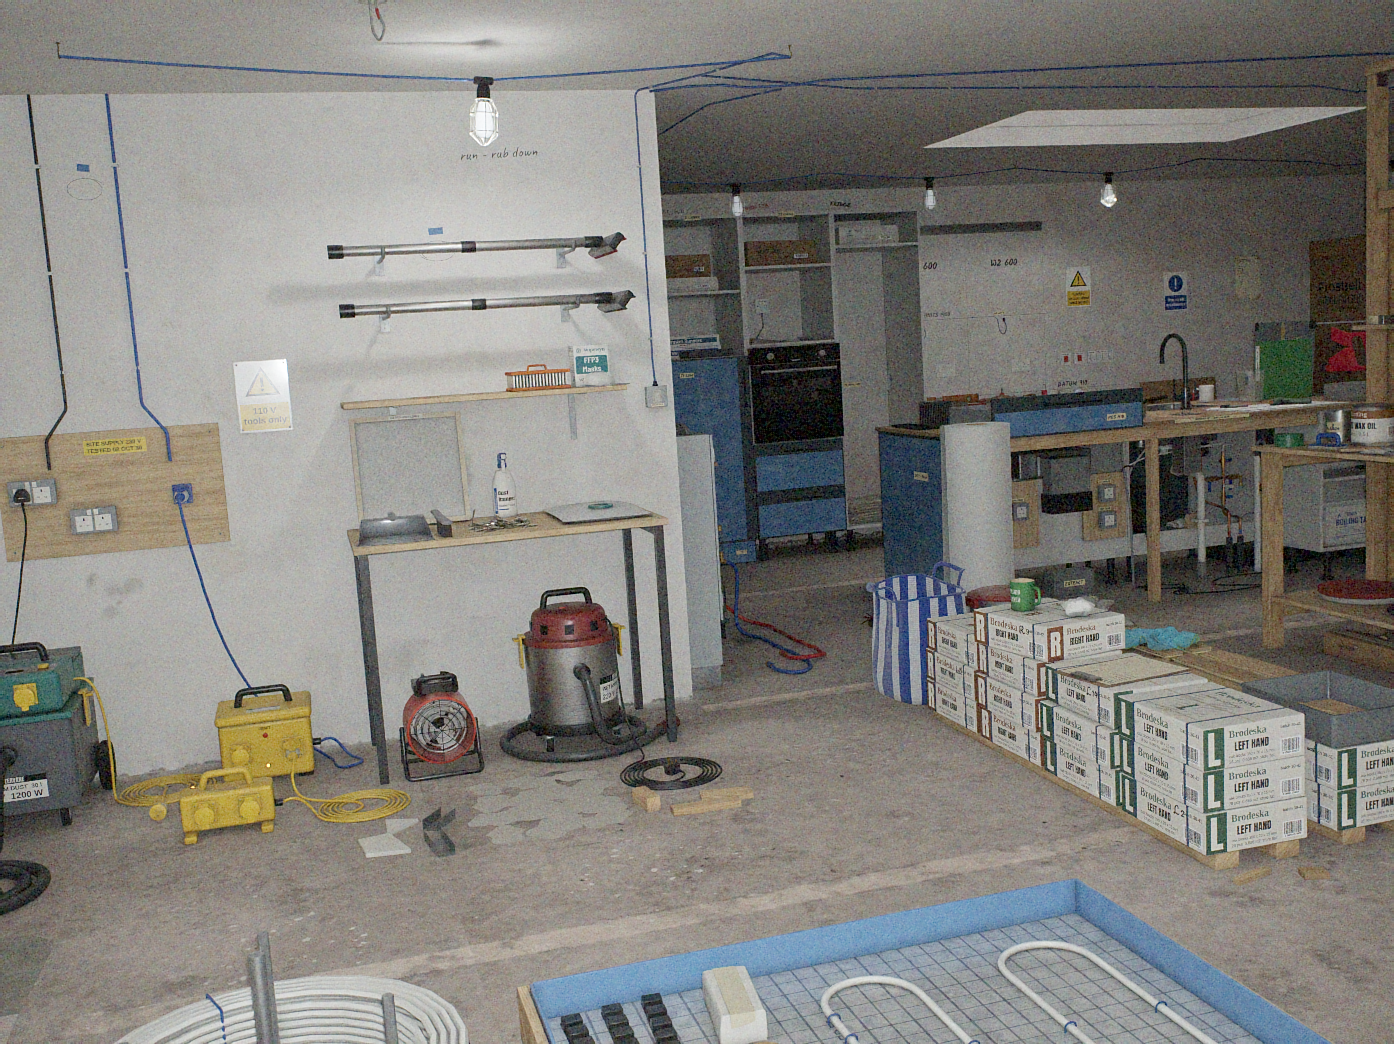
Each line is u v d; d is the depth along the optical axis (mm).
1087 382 9735
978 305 9422
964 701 4614
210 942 3366
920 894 3392
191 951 3320
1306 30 4733
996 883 3430
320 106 4762
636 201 5120
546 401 5103
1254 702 3571
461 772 4584
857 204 9086
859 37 4409
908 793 4136
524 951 3207
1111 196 8238
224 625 4855
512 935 3299
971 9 4114
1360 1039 2598
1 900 3653
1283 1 4262
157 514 4734
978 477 5388
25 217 4532
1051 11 4205
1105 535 7059
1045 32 4506
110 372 4658
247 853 3970
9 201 4513
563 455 5144
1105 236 9651
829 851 3711
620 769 4545
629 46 4333
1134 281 9758
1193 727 3401
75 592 4701
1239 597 6654
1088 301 9661
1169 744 3505
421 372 4959
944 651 4743
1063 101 5953
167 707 4829
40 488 4579
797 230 8953
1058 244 9550
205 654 4847
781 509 8542
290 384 4832
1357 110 6788
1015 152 7632
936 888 3422
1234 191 9918
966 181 9006
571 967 3109
